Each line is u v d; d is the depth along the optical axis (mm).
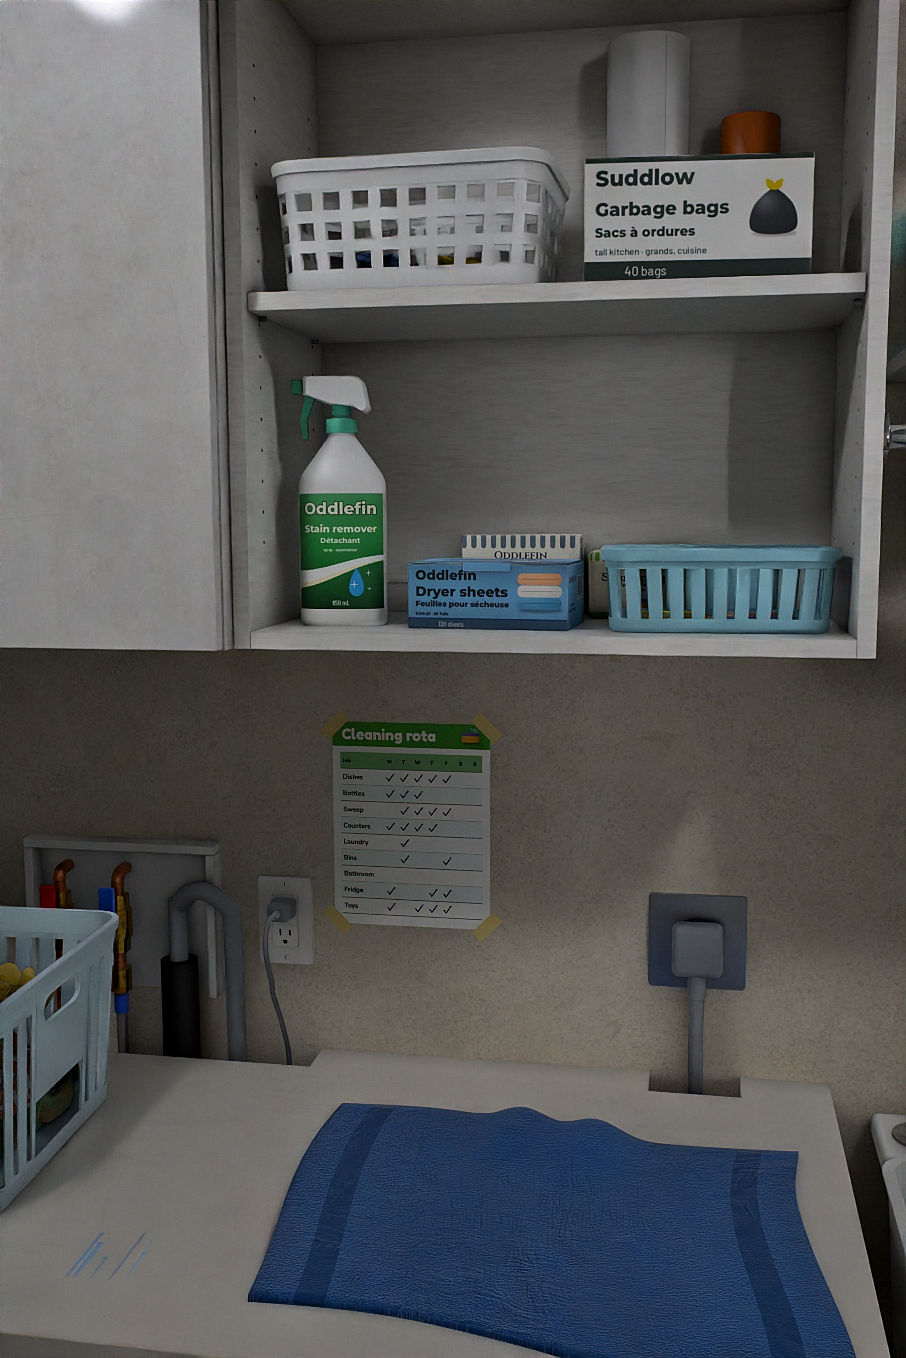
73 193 1305
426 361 1588
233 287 1330
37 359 1332
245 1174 1401
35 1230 1293
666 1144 1450
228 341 1338
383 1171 1397
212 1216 1318
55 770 1746
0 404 1345
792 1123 1513
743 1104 1562
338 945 1707
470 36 1533
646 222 1273
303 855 1700
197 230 1288
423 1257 1236
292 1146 1462
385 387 1601
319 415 1606
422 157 1304
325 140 1577
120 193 1296
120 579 1346
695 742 1595
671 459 1552
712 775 1596
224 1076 1643
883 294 1225
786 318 1409
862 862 1578
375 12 1461
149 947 1749
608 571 1347
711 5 1443
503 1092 1596
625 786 1617
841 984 1600
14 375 1338
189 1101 1574
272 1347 1111
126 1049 1738
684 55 1408
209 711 1698
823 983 1604
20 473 1350
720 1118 1526
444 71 1543
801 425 1522
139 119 1284
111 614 1352
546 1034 1673
